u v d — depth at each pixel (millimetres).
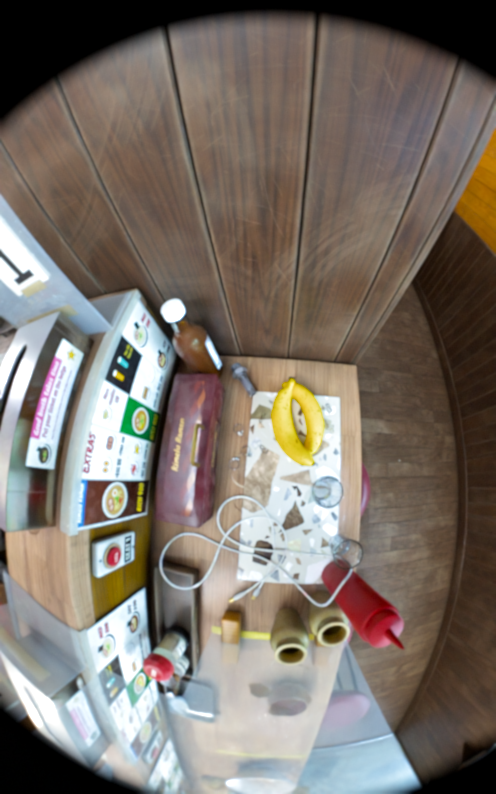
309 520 333
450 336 1311
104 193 104
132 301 239
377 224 150
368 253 187
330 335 346
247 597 291
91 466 192
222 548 320
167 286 250
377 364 1443
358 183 114
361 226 157
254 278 242
